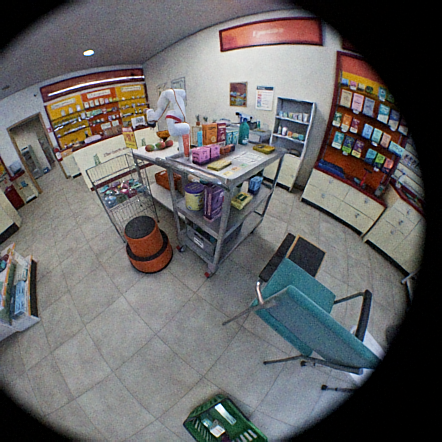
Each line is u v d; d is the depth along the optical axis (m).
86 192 2.614
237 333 0.788
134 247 1.068
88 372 0.588
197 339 0.797
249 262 1.203
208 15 0.895
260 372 0.548
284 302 0.282
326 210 1.492
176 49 1.999
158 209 1.915
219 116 2.500
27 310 0.758
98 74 2.483
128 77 2.787
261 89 1.570
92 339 0.789
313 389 0.314
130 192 1.329
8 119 1.612
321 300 0.479
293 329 0.309
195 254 1.340
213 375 0.597
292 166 1.708
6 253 0.907
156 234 1.087
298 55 0.811
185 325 0.880
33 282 1.088
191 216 0.884
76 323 0.872
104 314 0.953
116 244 1.517
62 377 0.505
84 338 0.786
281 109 1.548
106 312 0.966
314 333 0.219
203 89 2.339
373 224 0.894
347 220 1.213
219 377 0.580
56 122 2.569
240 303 0.949
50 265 1.326
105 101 2.991
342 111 0.857
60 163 3.225
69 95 2.392
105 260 1.363
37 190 3.073
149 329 0.871
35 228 1.917
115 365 0.659
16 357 0.479
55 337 0.746
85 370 0.595
